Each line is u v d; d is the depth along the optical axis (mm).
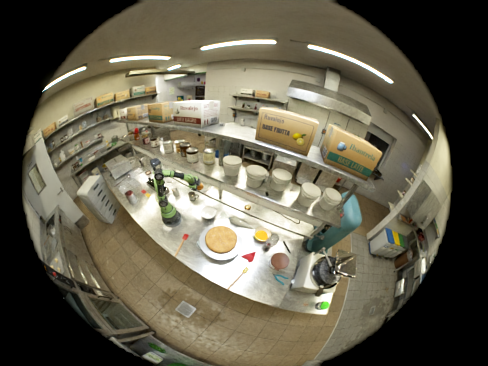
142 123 998
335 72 1506
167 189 1284
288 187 908
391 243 972
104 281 738
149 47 1014
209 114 774
